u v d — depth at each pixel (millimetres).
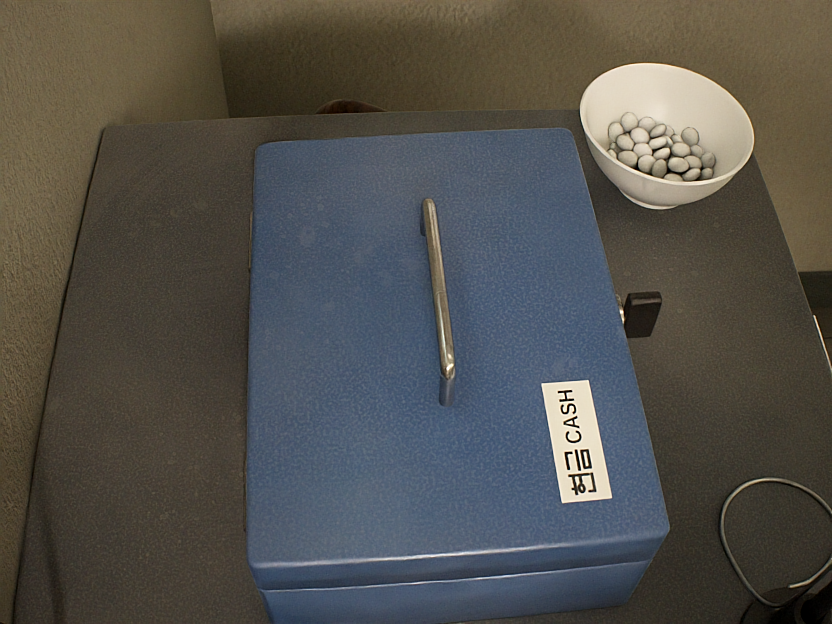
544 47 1302
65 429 558
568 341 480
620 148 664
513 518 423
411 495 430
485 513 424
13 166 533
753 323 601
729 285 620
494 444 446
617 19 1264
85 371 584
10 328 525
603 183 676
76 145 657
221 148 700
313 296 498
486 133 570
